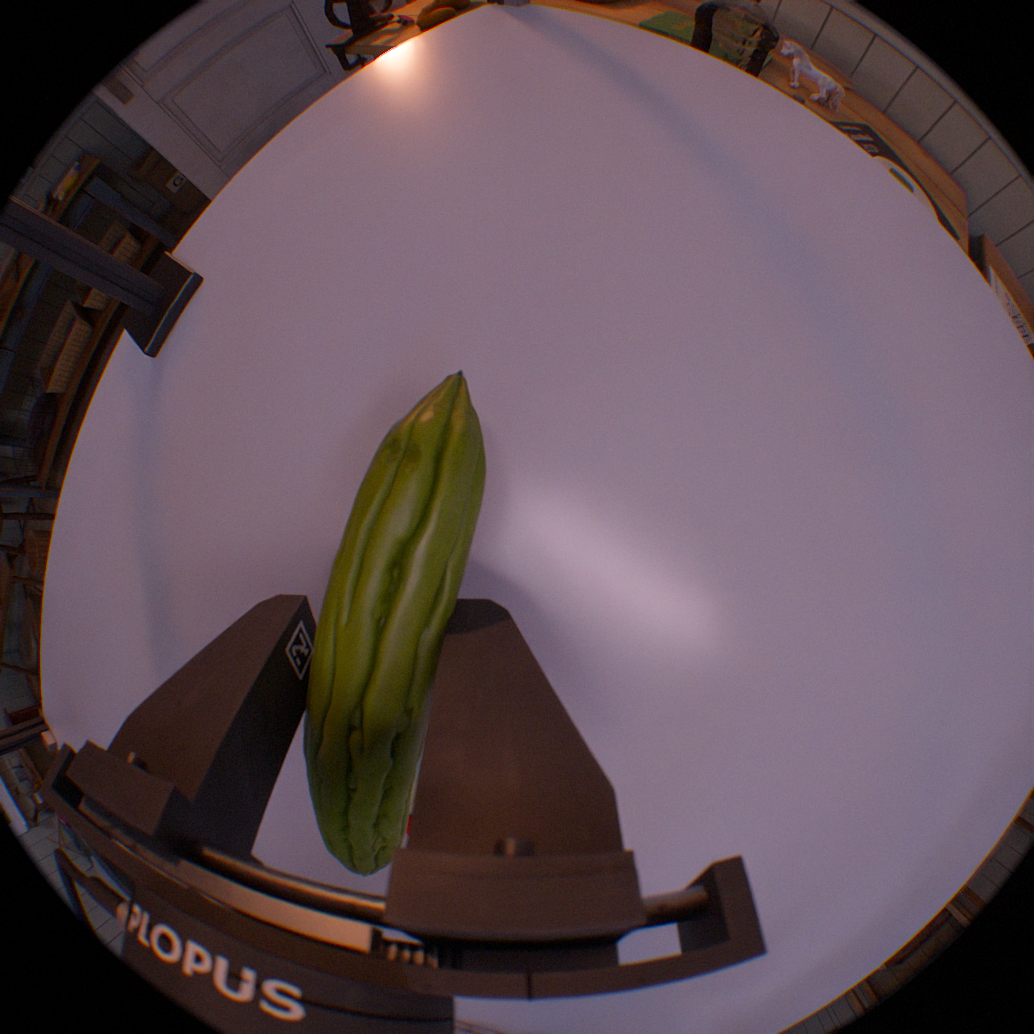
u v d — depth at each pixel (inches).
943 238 6.51
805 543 6.75
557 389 7.00
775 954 6.37
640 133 7.01
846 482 6.71
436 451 3.90
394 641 3.76
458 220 7.15
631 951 6.68
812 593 6.72
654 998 6.54
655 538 6.89
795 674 6.70
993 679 6.25
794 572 6.75
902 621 6.57
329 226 7.29
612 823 2.22
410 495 3.75
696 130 6.95
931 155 12.53
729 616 6.80
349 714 3.74
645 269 6.96
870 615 6.63
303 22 22.90
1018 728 5.98
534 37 7.22
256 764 2.93
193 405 7.38
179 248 7.57
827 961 6.12
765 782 6.67
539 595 6.96
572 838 2.14
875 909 6.15
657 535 6.89
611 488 6.93
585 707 6.89
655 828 6.77
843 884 6.37
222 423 7.32
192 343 7.42
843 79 12.18
